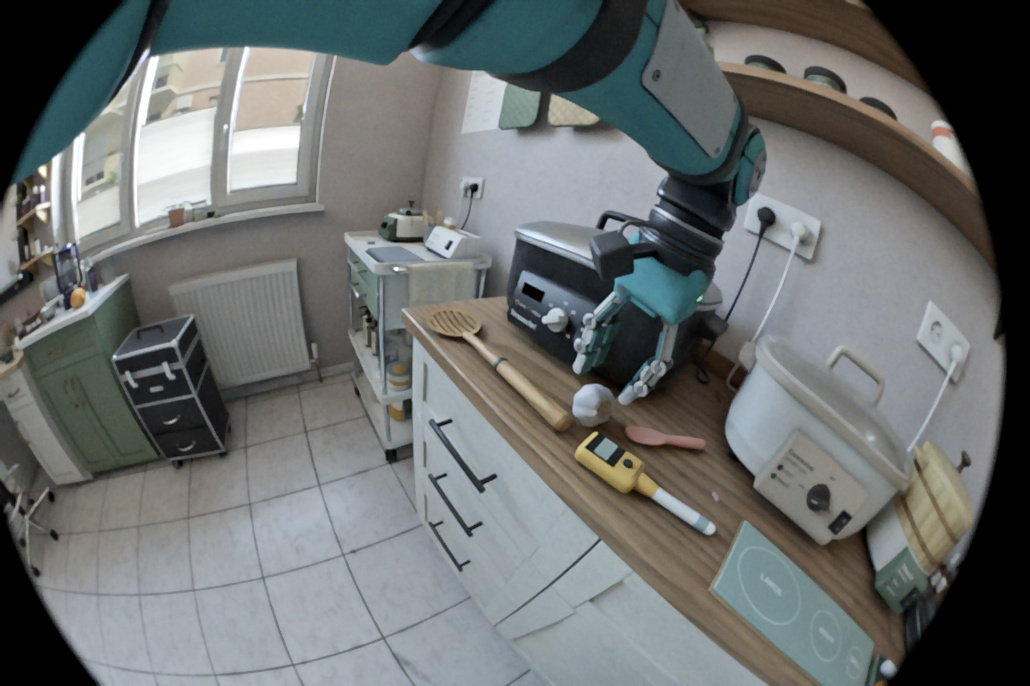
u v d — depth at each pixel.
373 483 1.093
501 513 0.421
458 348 0.437
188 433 0.775
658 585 0.182
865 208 0.169
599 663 0.292
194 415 0.771
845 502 0.132
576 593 0.306
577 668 0.344
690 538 0.206
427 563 0.854
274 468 1.009
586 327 0.270
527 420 0.328
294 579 0.661
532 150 0.776
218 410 0.951
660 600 0.200
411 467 1.205
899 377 0.160
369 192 1.245
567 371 0.430
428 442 0.618
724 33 0.220
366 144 1.096
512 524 0.401
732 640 0.111
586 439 0.294
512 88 0.696
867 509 0.110
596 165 0.628
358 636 0.570
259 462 1.005
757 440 0.253
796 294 0.342
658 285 0.196
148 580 0.324
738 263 0.430
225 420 1.011
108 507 0.392
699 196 0.152
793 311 0.354
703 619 0.140
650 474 0.276
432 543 0.926
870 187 0.142
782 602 0.117
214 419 0.886
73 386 0.303
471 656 0.588
